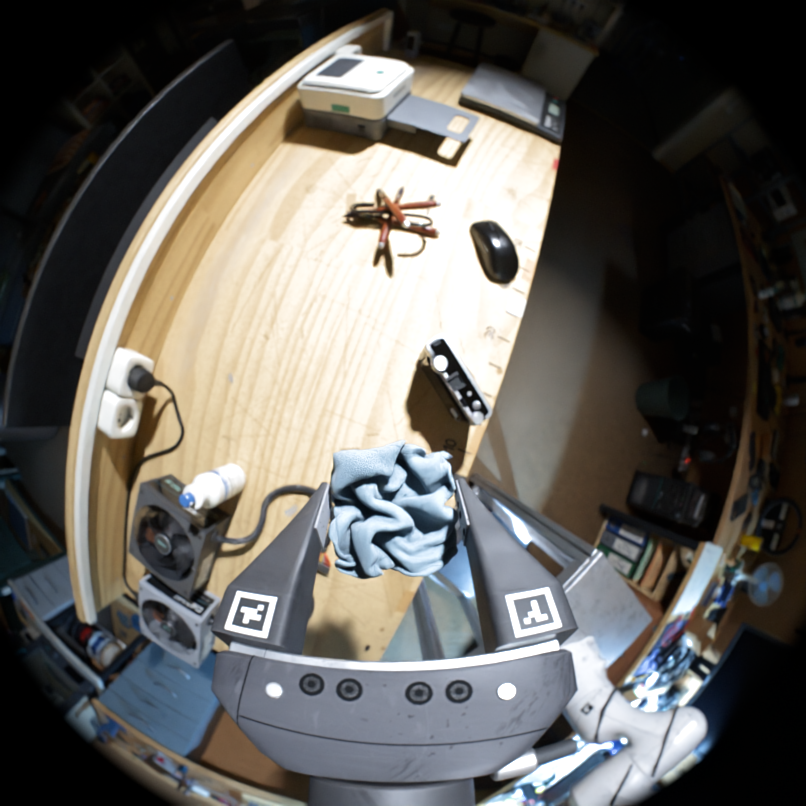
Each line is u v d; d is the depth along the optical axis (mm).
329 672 69
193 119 337
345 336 455
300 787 668
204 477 343
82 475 275
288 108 389
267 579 103
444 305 468
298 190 453
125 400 323
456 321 468
